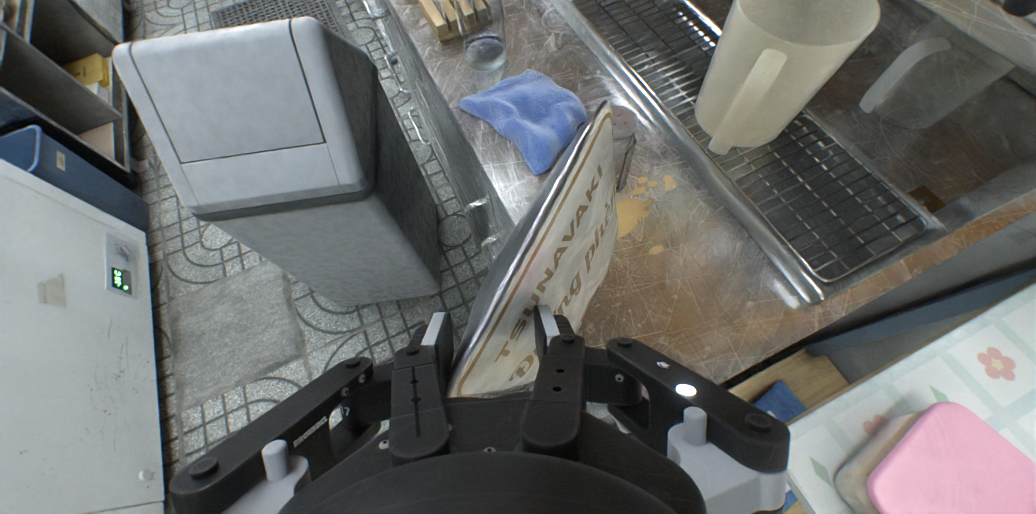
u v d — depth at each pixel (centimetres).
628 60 52.3
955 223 40.3
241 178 72.6
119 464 99.7
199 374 127.0
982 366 40.6
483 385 17.4
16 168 108.0
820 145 46.6
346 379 12.0
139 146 171.0
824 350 94.1
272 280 139.5
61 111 151.8
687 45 55.1
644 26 57.3
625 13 58.8
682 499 7.2
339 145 71.2
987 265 62.5
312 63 65.8
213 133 69.3
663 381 10.9
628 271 42.1
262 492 8.8
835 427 39.1
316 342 128.9
